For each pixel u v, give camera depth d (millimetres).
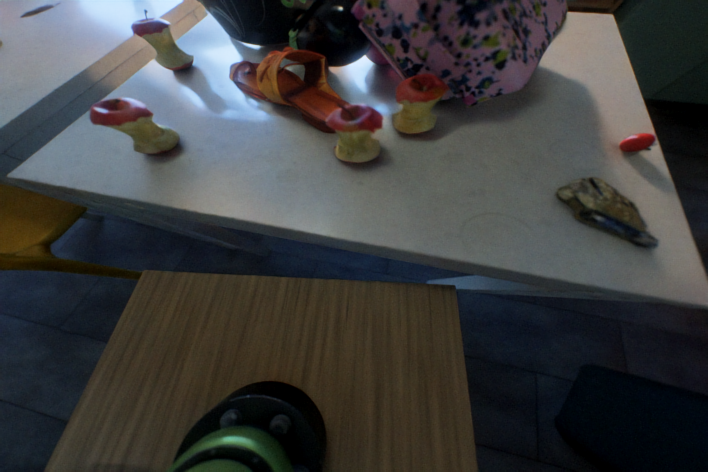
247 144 296
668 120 1282
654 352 786
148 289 378
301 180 267
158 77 370
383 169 271
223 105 333
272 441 227
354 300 361
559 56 365
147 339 344
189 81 362
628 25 978
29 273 980
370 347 331
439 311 350
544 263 215
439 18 218
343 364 322
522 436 697
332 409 300
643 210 237
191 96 345
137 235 1048
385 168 272
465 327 837
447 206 246
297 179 268
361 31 274
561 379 759
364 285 371
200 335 345
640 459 502
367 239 231
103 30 448
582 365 774
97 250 1019
